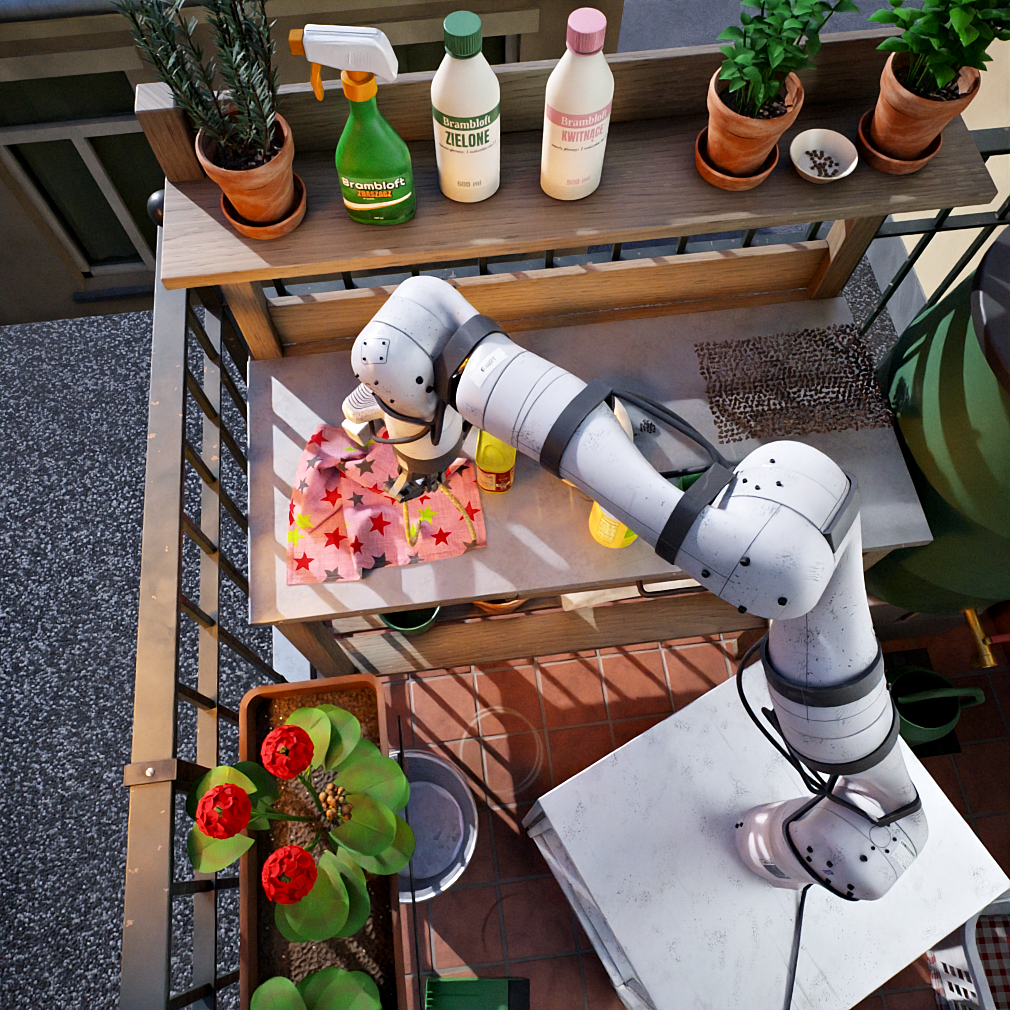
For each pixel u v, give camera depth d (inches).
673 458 49.07
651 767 43.24
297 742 31.82
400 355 24.03
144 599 36.75
